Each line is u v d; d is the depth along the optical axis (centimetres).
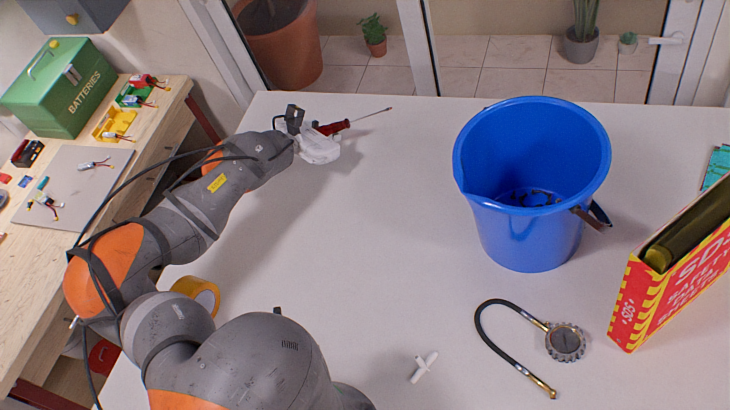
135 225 105.4
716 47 124.8
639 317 88.3
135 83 186.7
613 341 102.6
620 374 99.4
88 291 96.0
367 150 144.7
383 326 116.2
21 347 139.9
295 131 131.9
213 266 136.2
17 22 185.5
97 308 97.2
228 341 72.4
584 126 101.4
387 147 143.5
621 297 89.4
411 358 110.8
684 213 82.3
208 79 190.4
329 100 159.0
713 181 113.9
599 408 97.2
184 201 111.0
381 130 147.4
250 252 135.7
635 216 115.6
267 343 72.3
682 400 94.6
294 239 134.6
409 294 118.8
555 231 100.0
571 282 111.2
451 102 146.7
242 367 69.8
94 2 155.4
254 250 135.8
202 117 199.2
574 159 110.1
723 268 99.8
